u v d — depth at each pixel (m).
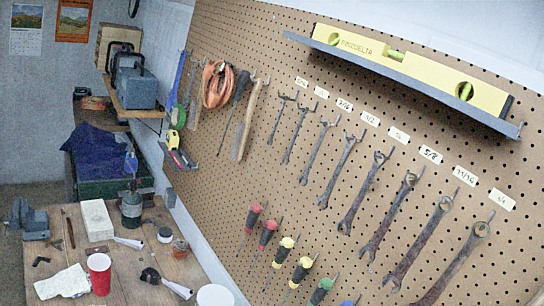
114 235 1.280
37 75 2.131
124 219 1.326
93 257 0.961
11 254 1.775
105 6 2.211
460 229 0.478
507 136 0.345
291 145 0.747
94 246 1.178
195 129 1.176
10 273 1.643
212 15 1.124
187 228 1.418
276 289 0.882
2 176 2.287
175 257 1.290
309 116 0.755
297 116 0.788
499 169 0.425
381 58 0.534
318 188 0.741
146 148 1.880
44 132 2.396
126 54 1.573
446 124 0.495
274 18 0.840
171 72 1.513
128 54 1.580
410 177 0.507
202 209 1.231
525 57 0.392
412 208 0.553
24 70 2.039
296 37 0.632
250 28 0.932
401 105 0.563
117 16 2.319
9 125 2.150
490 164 0.436
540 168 0.372
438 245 0.510
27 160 2.396
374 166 0.574
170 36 1.530
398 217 0.577
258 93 0.855
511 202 0.408
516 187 0.403
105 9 2.225
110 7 2.242
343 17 0.679
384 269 0.601
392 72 0.467
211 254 1.243
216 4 1.100
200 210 1.247
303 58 0.761
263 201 0.912
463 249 0.438
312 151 0.752
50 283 0.923
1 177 2.284
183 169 1.201
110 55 1.870
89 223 1.203
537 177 0.376
